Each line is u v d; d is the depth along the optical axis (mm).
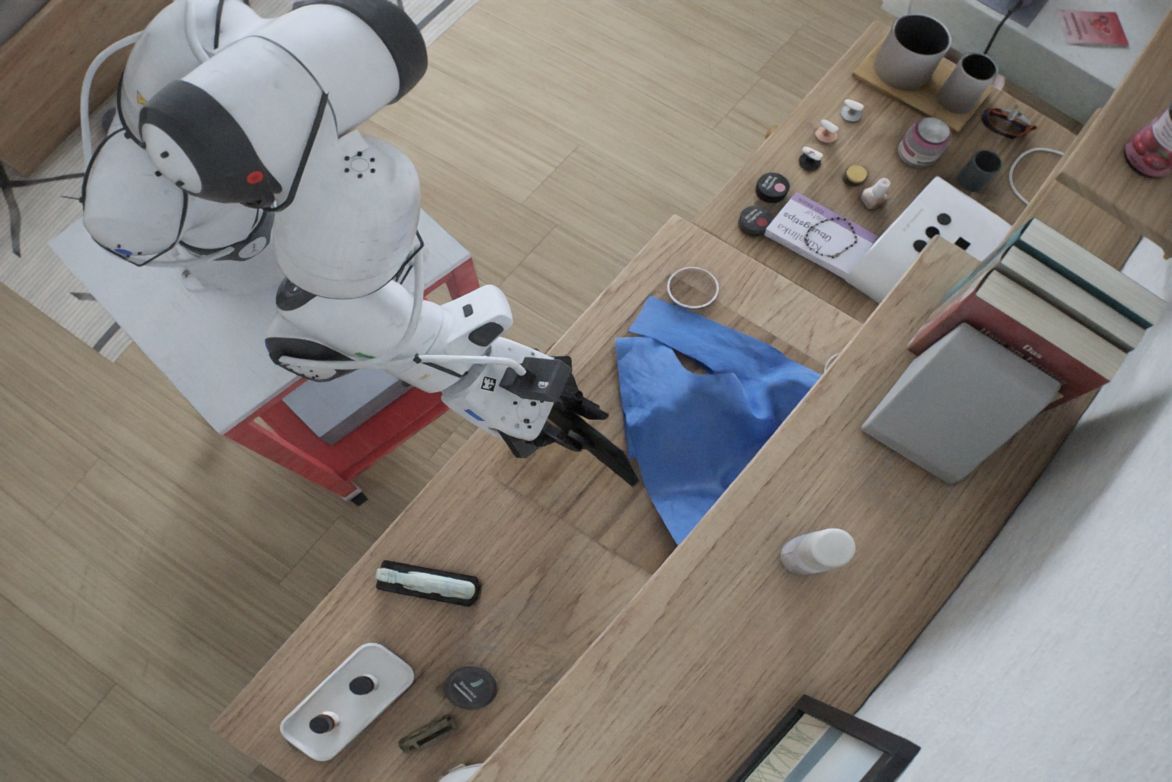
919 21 1496
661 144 2385
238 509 2214
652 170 2371
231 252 1268
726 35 2449
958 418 844
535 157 2381
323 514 2210
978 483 911
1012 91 2416
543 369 1108
